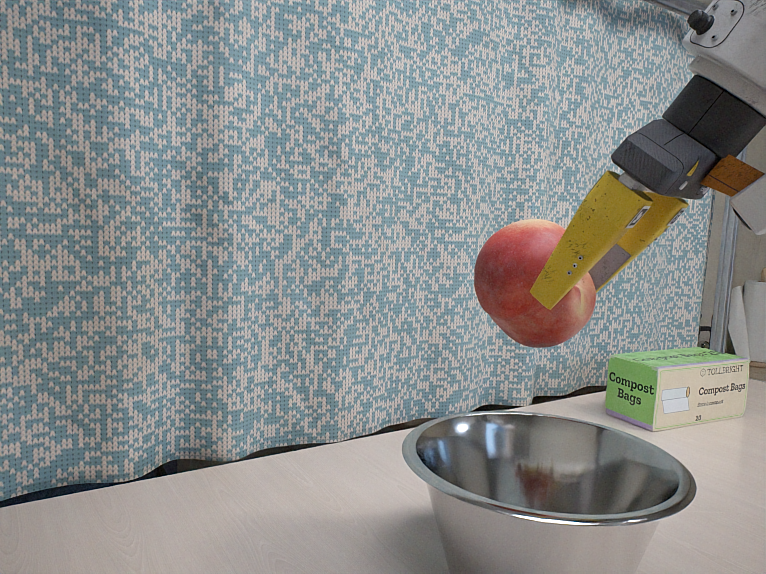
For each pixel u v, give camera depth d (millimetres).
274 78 632
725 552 498
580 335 959
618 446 482
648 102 967
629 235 450
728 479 645
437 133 755
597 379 1002
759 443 759
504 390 873
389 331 749
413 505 558
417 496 576
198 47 589
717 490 617
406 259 752
